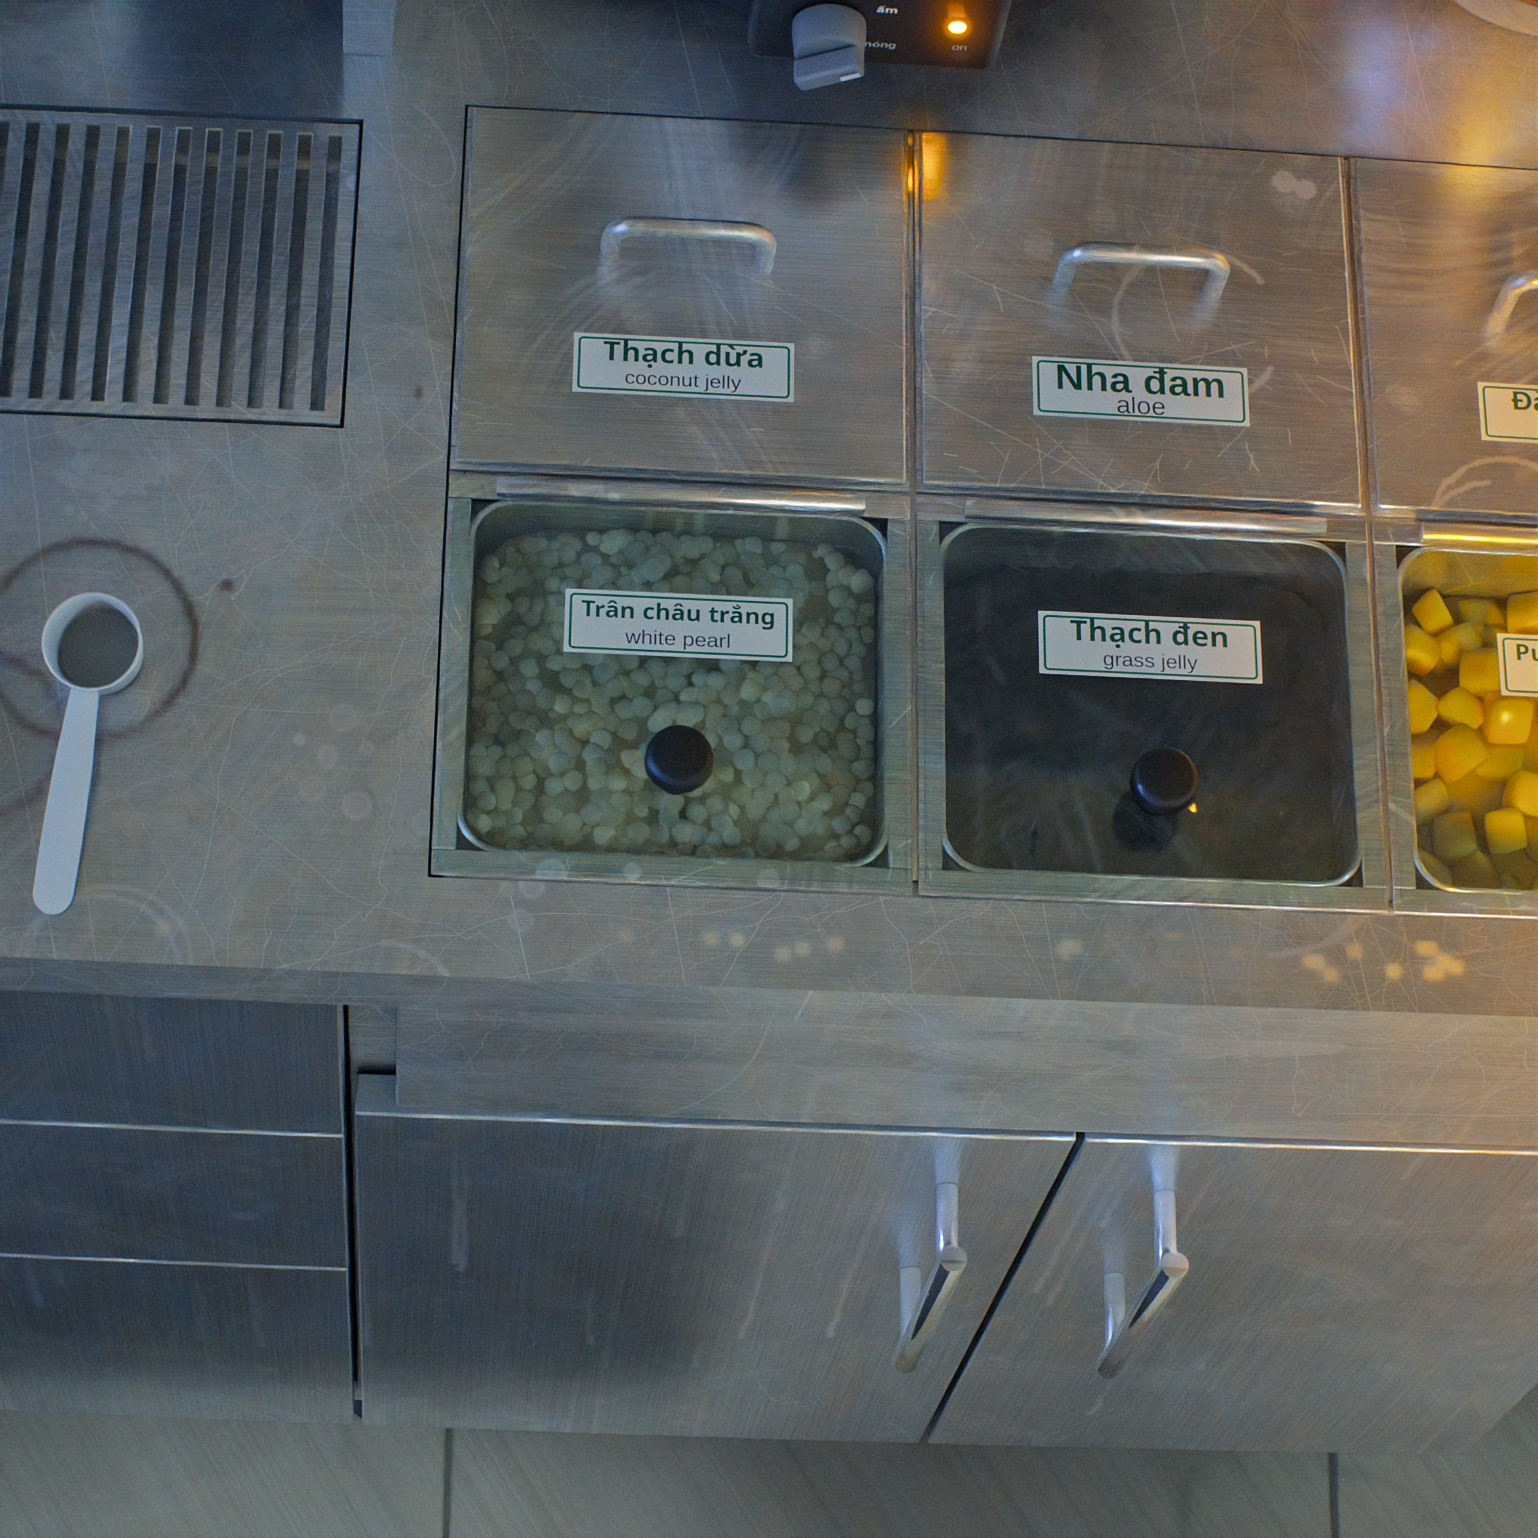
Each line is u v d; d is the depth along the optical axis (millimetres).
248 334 1544
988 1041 1549
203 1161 1693
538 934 1457
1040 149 1604
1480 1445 2303
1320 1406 2059
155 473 1517
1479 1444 2303
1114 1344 1795
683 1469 2257
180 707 1480
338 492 1520
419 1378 2020
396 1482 2239
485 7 1613
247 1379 2027
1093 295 1579
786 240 1576
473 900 1460
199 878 1454
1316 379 1573
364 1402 2067
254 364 1564
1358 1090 1600
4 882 1446
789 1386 2026
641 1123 1641
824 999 1467
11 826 1455
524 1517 2238
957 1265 1678
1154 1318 1746
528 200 1573
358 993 1466
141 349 1538
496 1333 1939
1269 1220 1757
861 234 1580
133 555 1502
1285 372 1573
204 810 1464
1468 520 1559
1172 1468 2282
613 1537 2238
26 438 1518
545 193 1575
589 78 1604
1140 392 1563
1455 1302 1878
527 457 1528
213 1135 1660
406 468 1527
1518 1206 1737
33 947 1438
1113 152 1606
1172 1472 2281
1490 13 1610
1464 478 1561
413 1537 2227
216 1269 1843
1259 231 1598
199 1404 2077
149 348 1538
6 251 1550
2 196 1559
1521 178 1620
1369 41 1645
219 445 1524
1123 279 1583
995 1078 1589
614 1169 1696
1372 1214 1749
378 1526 2228
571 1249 1806
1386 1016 1479
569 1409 2074
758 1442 2267
